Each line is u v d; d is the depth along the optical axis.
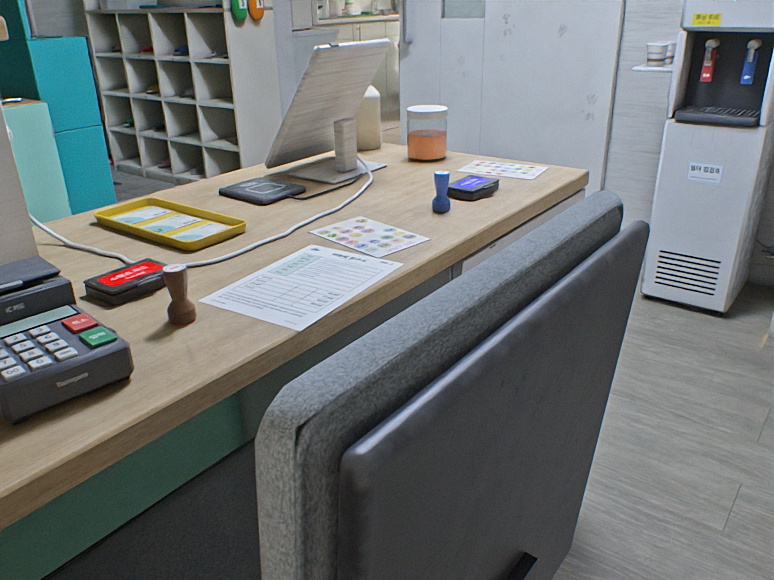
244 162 3.647
